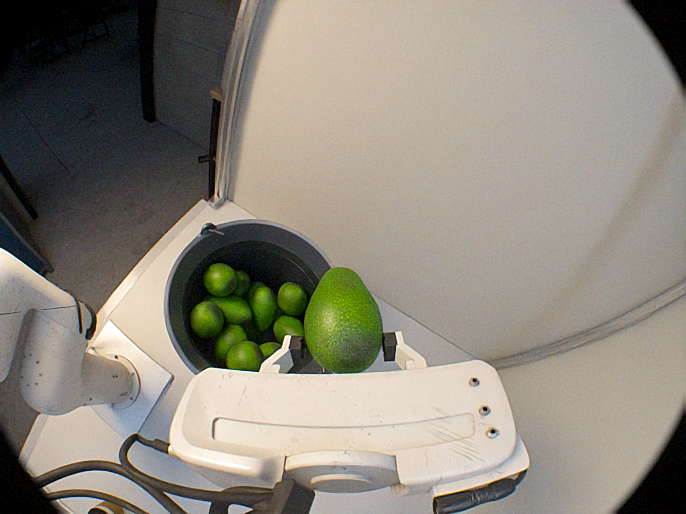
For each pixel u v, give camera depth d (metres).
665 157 0.154
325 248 0.702
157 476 0.315
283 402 0.128
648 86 0.118
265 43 0.347
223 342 0.414
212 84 1.251
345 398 0.130
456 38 0.246
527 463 0.079
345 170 0.493
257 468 0.083
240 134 0.526
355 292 0.193
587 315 0.447
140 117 1.608
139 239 1.233
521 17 0.179
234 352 0.371
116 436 0.319
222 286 0.426
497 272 0.504
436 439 0.101
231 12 0.868
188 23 0.948
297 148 0.498
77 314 0.207
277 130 0.483
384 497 0.467
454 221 0.468
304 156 0.506
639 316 0.322
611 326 0.405
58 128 1.187
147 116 1.578
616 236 0.296
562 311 0.483
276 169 0.563
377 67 0.324
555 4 0.137
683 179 0.141
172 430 0.098
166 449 0.101
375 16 0.264
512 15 0.184
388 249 0.603
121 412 0.348
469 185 0.402
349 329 0.170
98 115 1.429
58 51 1.464
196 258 0.410
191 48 1.082
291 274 0.559
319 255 0.489
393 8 0.246
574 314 0.468
